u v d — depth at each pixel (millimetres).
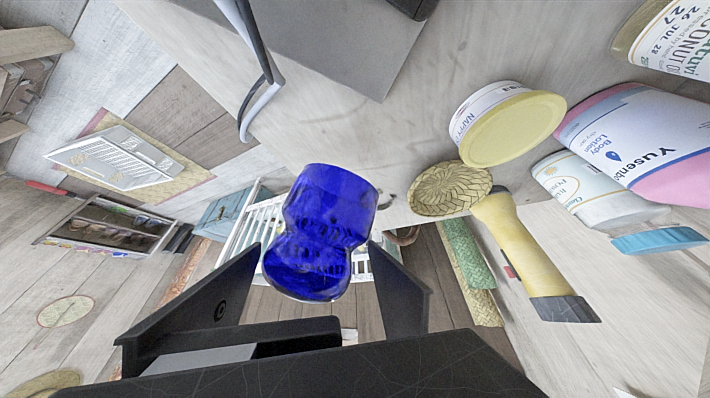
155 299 1943
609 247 263
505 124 143
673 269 202
